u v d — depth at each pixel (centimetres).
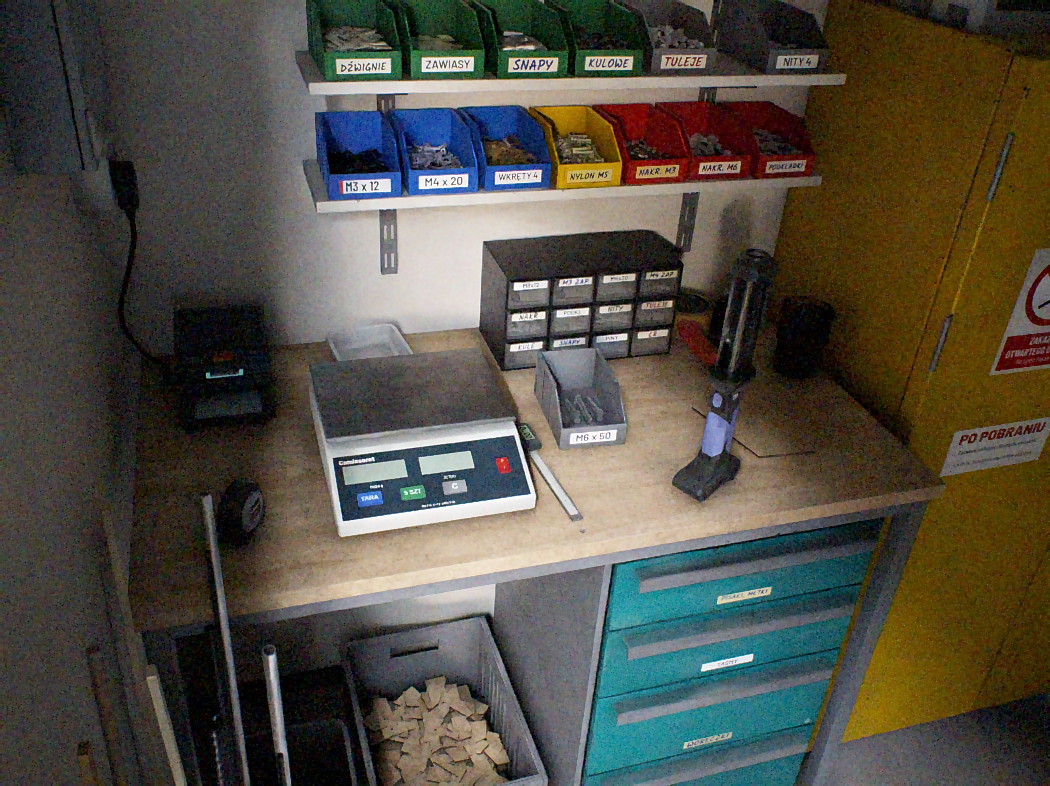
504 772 189.1
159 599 108.8
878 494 134.0
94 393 118.2
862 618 153.5
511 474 125.1
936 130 134.9
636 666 143.2
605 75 132.7
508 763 185.5
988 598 179.0
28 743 69.6
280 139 141.9
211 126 138.0
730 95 160.1
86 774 72.4
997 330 141.0
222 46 132.8
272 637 194.1
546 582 159.8
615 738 151.4
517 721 174.8
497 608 196.4
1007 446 156.3
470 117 146.7
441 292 163.6
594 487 131.5
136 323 150.3
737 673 151.9
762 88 161.2
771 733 164.6
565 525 124.2
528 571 122.4
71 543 93.5
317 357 156.7
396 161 131.9
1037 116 122.2
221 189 143.2
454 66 126.2
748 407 151.0
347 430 123.5
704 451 130.2
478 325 169.3
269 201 146.3
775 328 175.5
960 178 131.5
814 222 165.3
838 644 156.1
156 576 111.9
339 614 196.3
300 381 150.1
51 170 88.4
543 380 144.5
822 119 159.9
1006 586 178.6
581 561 124.3
